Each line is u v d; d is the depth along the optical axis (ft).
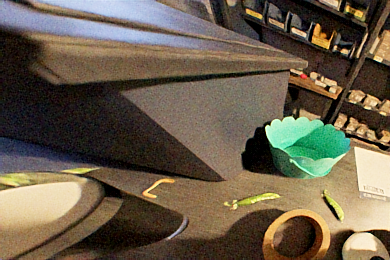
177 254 0.505
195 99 0.332
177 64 0.219
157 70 0.199
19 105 0.293
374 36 2.482
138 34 0.203
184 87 0.295
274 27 3.013
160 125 0.310
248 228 0.639
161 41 0.212
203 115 0.376
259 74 0.519
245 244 0.590
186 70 0.234
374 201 1.029
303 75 3.754
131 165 0.691
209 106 0.380
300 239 0.672
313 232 0.717
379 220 0.909
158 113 0.289
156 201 0.609
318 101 5.149
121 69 0.168
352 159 1.387
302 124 1.017
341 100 3.723
